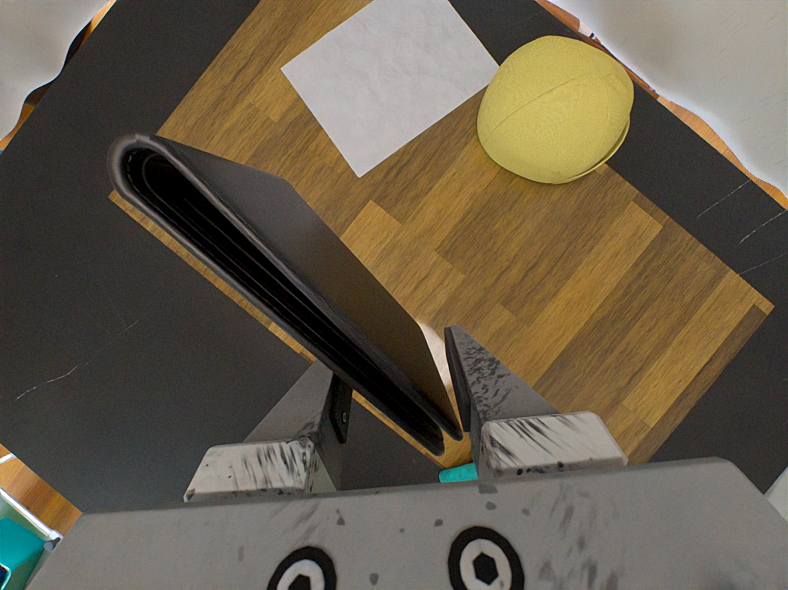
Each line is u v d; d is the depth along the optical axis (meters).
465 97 0.464
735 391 0.471
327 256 0.102
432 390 0.093
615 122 0.368
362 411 0.479
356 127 0.467
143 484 0.486
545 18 0.463
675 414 0.470
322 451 0.071
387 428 0.479
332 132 0.468
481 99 0.464
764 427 0.471
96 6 0.465
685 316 0.467
